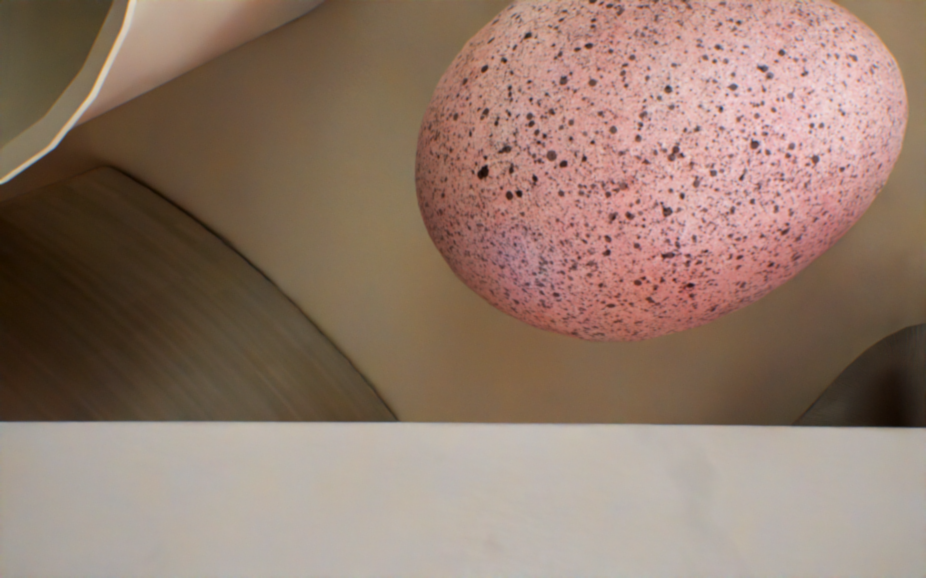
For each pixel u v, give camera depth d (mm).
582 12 215
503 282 226
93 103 222
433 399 312
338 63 295
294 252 318
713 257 213
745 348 271
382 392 319
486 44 224
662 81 206
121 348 284
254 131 312
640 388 285
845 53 209
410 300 306
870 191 216
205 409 285
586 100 209
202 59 254
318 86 300
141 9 207
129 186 327
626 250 212
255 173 316
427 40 283
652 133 206
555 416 298
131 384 279
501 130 215
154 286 302
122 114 330
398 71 289
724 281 217
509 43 219
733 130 205
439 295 302
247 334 305
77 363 276
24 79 272
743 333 270
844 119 207
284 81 304
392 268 306
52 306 285
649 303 219
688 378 279
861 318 258
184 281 307
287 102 305
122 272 301
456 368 306
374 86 293
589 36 212
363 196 304
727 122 205
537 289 222
